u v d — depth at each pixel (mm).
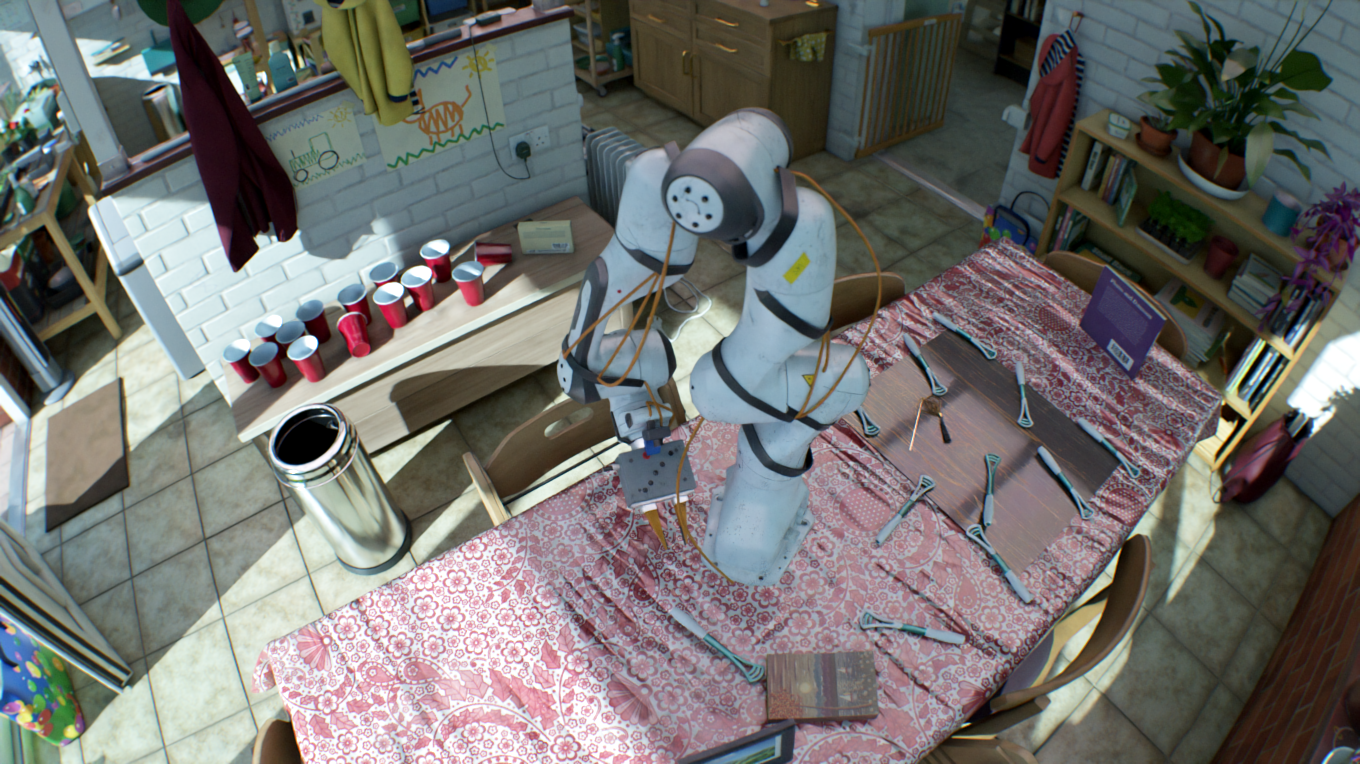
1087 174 2188
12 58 3221
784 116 3260
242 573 1968
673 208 764
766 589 1120
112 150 1500
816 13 2954
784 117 3264
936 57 3571
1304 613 1473
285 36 4241
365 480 1786
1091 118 2032
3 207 2293
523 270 2233
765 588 1121
